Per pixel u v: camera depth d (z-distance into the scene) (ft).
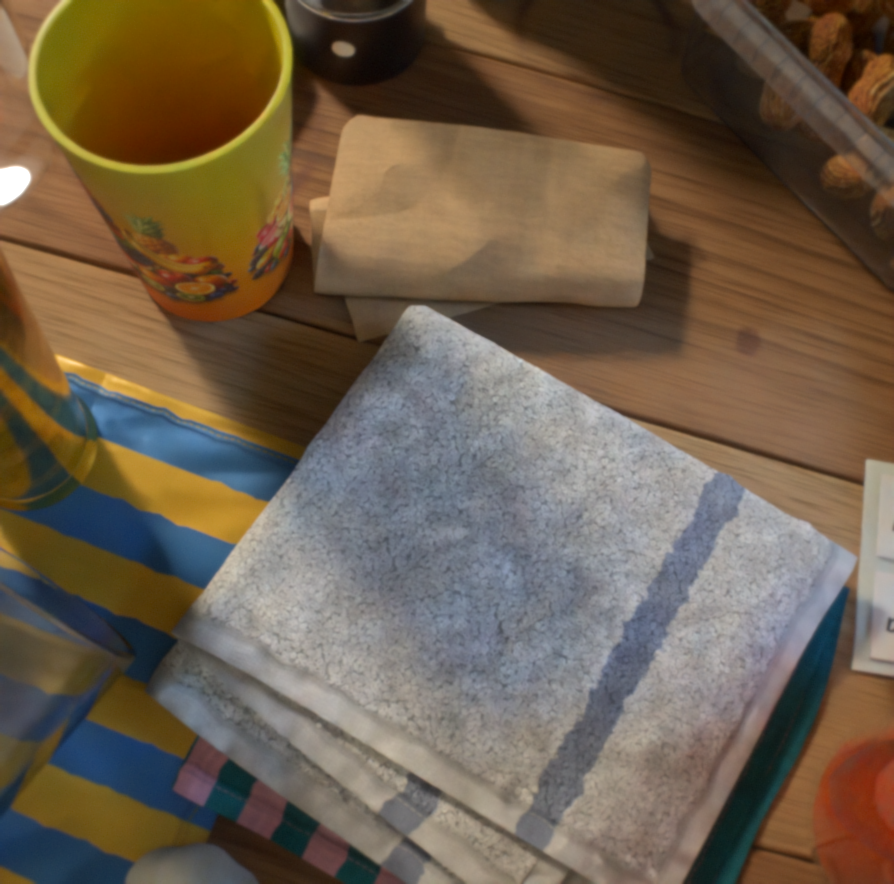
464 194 1.421
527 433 1.334
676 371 1.454
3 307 0.962
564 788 1.223
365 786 1.227
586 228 1.422
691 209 1.529
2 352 0.989
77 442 1.308
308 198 1.508
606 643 1.275
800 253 1.516
